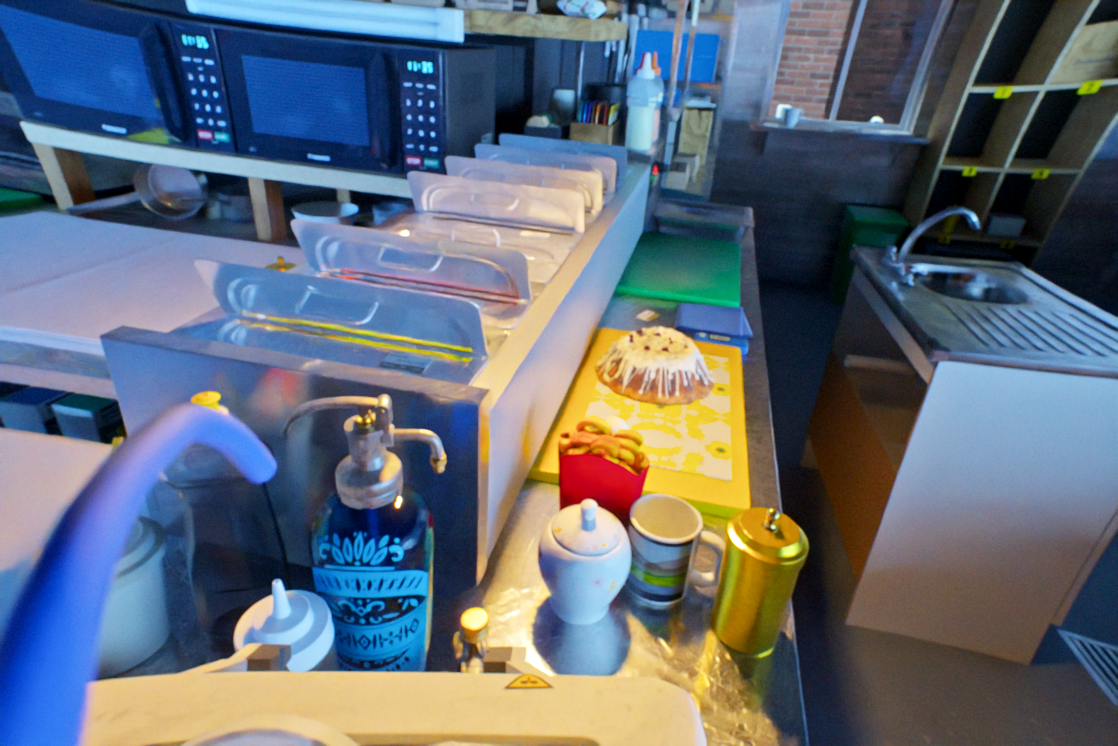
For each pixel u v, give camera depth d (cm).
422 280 90.3
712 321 148.8
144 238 172.8
